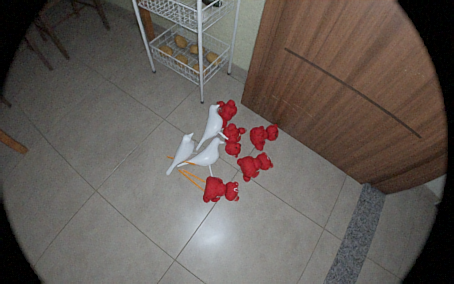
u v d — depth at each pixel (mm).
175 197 903
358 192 968
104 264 763
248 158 904
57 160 931
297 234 869
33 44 960
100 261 766
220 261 805
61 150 955
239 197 922
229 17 946
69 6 1498
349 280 791
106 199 875
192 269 785
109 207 862
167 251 807
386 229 894
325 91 730
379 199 958
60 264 739
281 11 607
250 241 846
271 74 838
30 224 789
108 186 900
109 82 1152
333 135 866
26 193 846
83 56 1235
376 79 569
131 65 1218
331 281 789
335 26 538
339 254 839
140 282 748
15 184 856
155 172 945
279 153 1031
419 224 907
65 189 876
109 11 1459
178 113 1091
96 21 1400
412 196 974
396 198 965
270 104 984
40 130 992
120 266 766
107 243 799
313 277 795
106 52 1258
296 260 822
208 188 830
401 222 911
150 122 1056
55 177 895
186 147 849
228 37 1050
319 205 930
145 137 1018
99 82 1149
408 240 870
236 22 908
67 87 1121
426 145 589
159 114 1080
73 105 1071
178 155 887
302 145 1059
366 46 521
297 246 847
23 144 949
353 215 917
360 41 522
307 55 669
